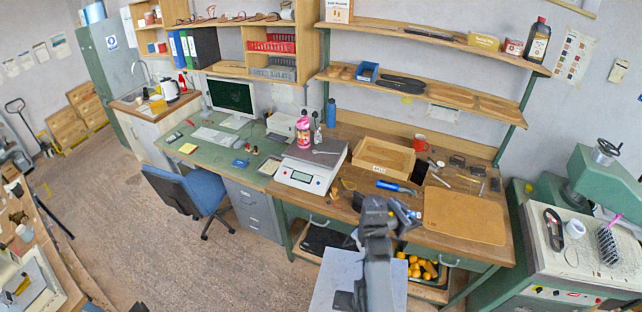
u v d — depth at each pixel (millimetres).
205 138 1782
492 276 1254
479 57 1148
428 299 1373
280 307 1496
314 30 1365
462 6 1032
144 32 1851
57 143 2729
